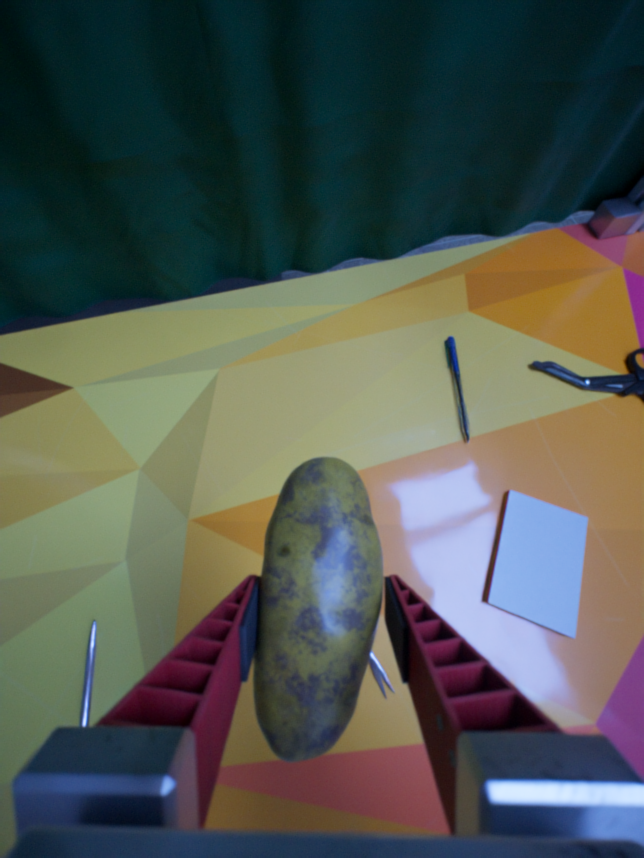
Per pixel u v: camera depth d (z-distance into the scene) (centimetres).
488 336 47.4
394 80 34.4
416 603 12.5
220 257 49.0
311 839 5.2
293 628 11.8
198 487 40.5
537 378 44.8
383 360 46.4
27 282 44.7
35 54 27.5
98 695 33.1
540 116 40.7
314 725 11.2
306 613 11.9
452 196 48.3
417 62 33.2
